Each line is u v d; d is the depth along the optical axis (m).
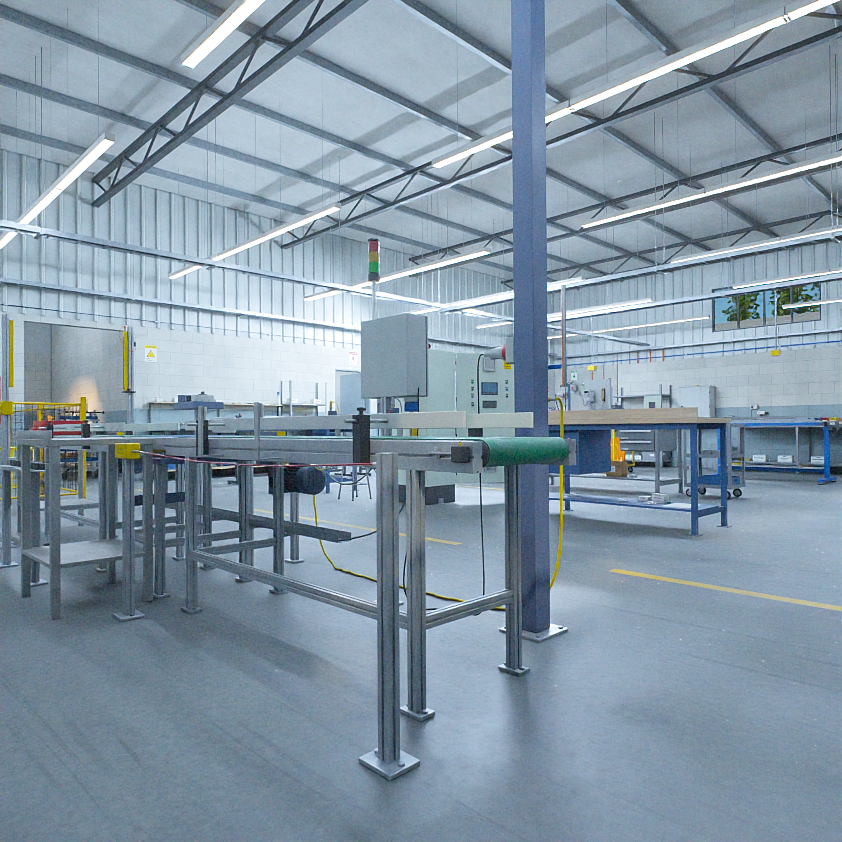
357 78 7.451
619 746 1.643
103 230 10.303
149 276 10.811
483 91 7.826
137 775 1.522
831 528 5.107
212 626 2.673
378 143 9.230
